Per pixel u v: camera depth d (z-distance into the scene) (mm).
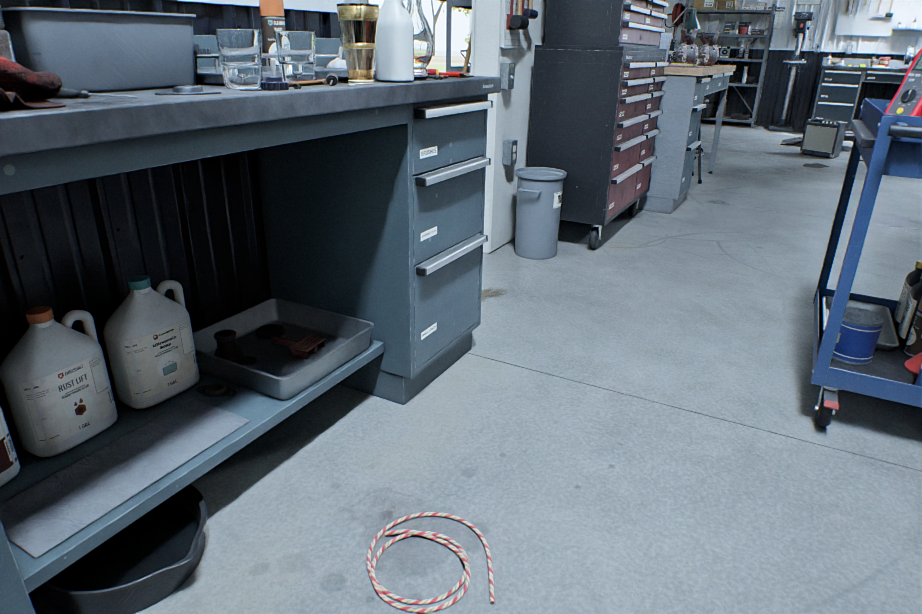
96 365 1288
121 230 1481
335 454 1595
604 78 2889
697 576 1237
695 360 2114
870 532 1354
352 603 1165
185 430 1334
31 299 1331
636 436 1691
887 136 1427
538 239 3051
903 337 1926
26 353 1180
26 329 1317
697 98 3857
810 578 1232
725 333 2321
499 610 1157
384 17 1361
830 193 4749
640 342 2238
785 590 1204
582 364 2075
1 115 699
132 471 1201
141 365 1378
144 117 850
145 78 1094
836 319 1615
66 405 1240
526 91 3145
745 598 1186
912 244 3488
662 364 2083
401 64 1381
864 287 2812
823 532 1354
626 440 1673
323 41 1908
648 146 3678
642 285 2782
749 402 1863
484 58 2837
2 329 1290
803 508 1427
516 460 1585
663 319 2433
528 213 3015
